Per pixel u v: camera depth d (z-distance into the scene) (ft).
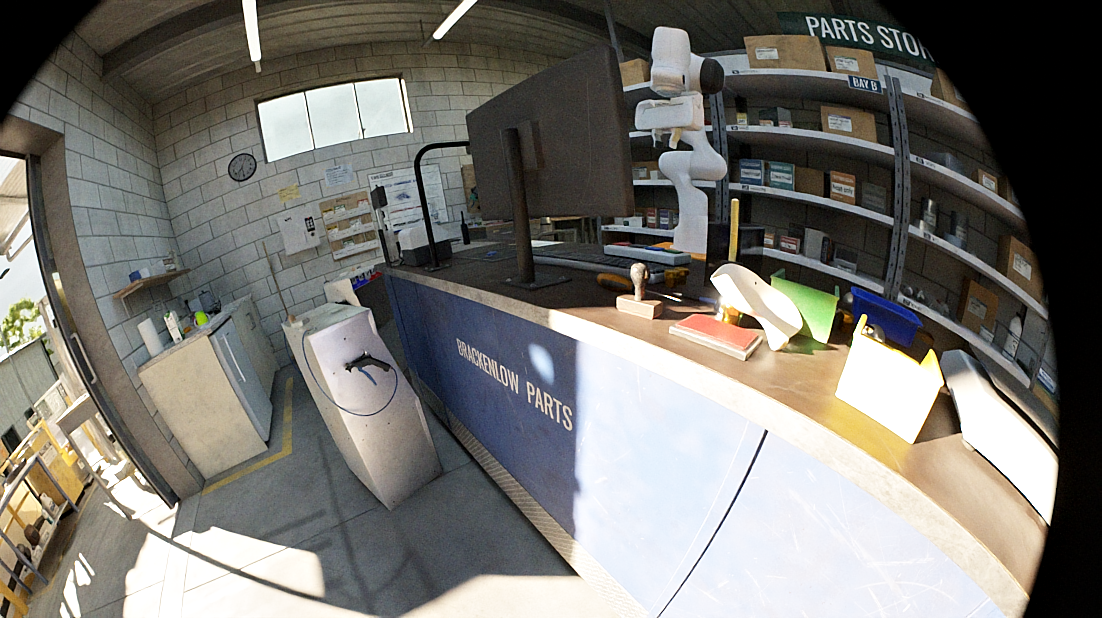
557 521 2.998
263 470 5.647
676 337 1.217
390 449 4.157
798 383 0.837
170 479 4.799
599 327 1.398
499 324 2.451
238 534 4.297
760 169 3.427
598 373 1.703
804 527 0.855
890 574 0.483
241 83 4.867
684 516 1.486
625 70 4.124
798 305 1.089
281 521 4.493
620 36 6.034
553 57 8.904
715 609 1.428
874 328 0.800
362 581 3.564
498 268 2.847
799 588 0.895
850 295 1.308
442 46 7.141
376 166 8.850
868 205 2.180
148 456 4.354
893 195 1.777
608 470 1.966
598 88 1.055
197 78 3.679
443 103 8.570
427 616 3.140
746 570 1.175
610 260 2.306
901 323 0.863
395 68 7.059
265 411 6.786
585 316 1.517
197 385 4.850
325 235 9.211
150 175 4.407
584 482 2.284
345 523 4.371
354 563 3.792
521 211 1.855
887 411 0.551
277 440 6.481
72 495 4.954
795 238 3.681
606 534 2.276
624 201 1.356
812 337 1.085
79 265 2.232
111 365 3.343
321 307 4.034
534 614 3.024
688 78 1.199
